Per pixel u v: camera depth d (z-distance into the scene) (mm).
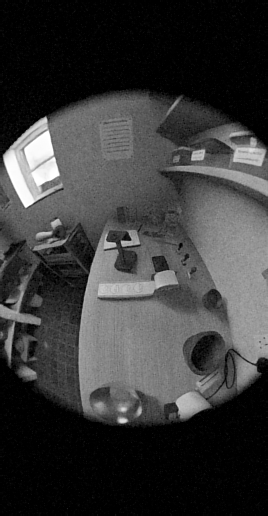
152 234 556
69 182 444
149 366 170
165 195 619
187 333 232
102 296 318
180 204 609
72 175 410
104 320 272
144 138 282
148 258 451
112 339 231
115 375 146
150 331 250
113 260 447
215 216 309
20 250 709
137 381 134
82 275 964
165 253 470
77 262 741
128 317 283
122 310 299
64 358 543
